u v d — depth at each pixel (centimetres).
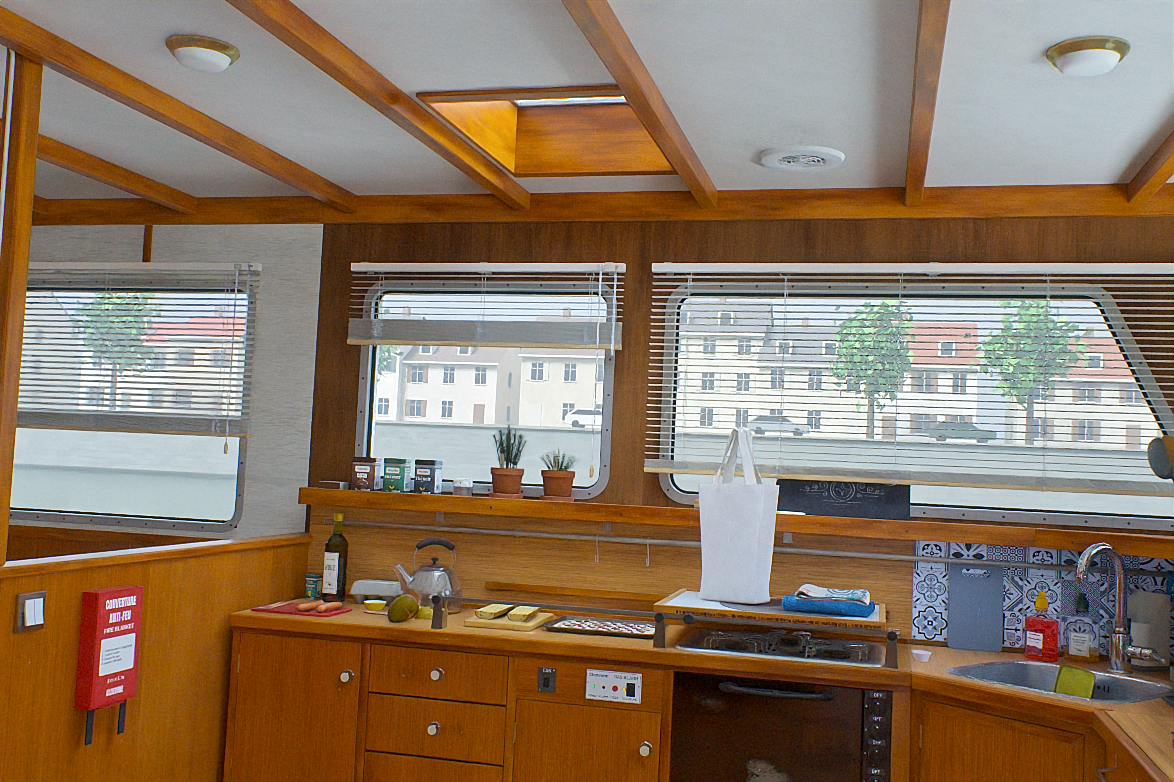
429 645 317.3
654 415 364.1
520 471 364.1
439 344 378.2
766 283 353.2
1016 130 287.2
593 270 366.8
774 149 312.5
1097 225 335.6
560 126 345.4
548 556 361.3
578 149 343.5
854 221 352.9
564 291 375.8
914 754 284.7
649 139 338.3
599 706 306.4
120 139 335.1
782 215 356.5
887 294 350.9
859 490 347.0
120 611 281.5
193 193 402.6
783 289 356.4
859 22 223.0
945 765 278.2
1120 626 299.5
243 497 397.7
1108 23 218.5
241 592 342.7
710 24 227.3
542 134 346.7
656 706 301.7
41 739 263.0
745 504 320.8
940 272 341.2
